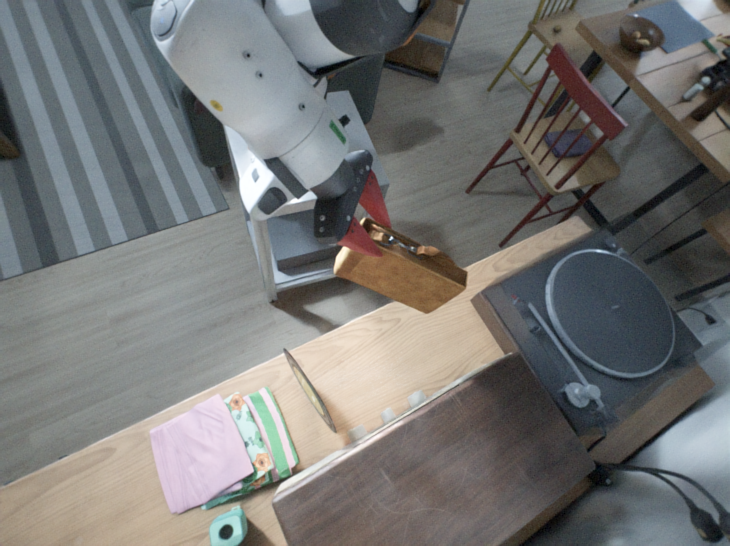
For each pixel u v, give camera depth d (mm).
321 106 356
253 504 679
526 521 564
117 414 1429
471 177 2195
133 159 1863
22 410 1387
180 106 1451
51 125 1861
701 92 1584
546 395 645
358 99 1815
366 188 470
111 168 1824
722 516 488
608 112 1288
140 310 1592
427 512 545
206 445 685
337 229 421
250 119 325
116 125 1924
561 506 765
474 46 2682
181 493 662
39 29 2081
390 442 574
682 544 534
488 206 2130
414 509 544
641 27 1642
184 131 1979
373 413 774
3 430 1354
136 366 1505
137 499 654
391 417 715
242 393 748
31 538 613
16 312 1511
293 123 340
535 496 579
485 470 581
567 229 1056
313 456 725
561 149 1706
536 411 631
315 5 299
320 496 531
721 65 1617
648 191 2393
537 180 2273
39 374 1440
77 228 1680
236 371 1559
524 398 637
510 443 603
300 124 343
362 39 307
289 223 1589
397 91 2374
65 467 656
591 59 1778
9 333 1478
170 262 1695
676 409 893
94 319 1548
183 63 291
